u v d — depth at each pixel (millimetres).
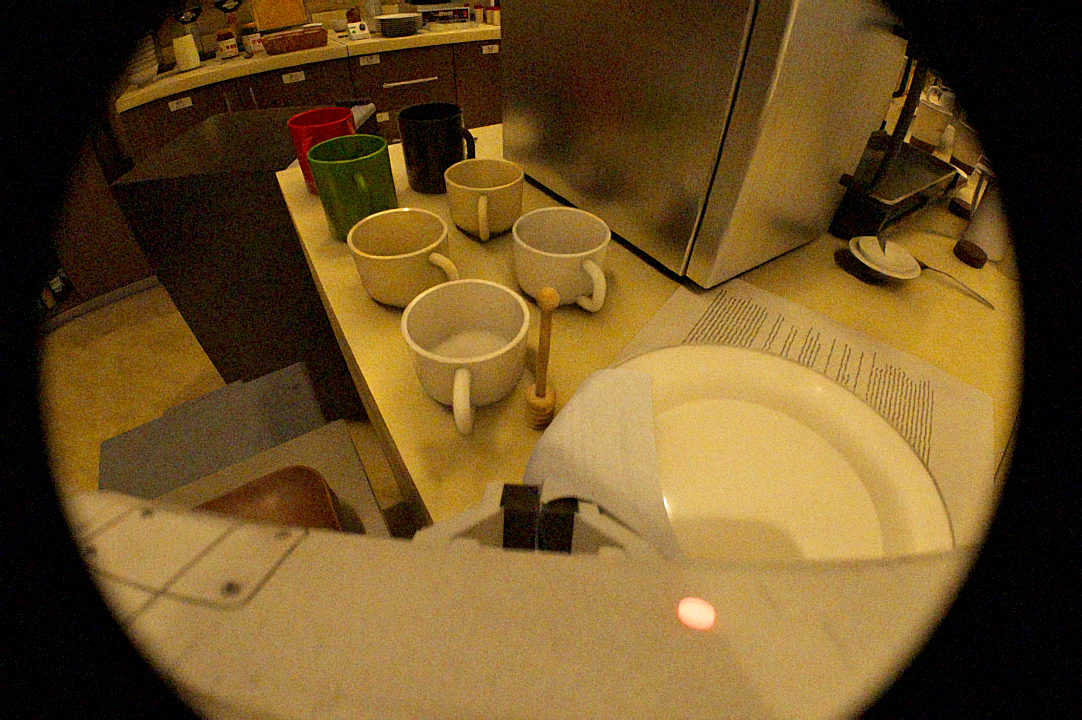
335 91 1605
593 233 389
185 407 649
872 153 555
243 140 934
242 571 59
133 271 1763
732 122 298
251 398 665
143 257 1759
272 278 980
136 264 1755
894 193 458
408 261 335
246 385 685
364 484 368
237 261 945
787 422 184
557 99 454
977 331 377
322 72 1537
